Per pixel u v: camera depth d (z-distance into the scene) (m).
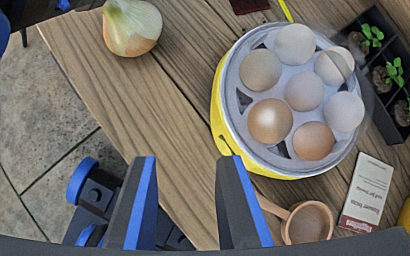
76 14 0.395
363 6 0.467
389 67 0.366
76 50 0.389
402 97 0.420
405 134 0.406
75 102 1.236
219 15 0.426
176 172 0.389
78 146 1.218
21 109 1.196
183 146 0.394
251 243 0.066
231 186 0.091
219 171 0.104
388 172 0.424
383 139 0.436
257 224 0.073
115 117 0.386
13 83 1.203
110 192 1.008
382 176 0.421
